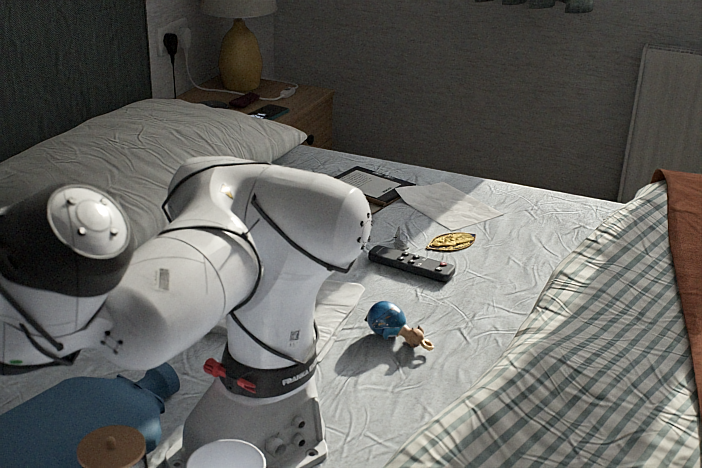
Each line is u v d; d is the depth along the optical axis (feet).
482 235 5.711
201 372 4.304
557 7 8.723
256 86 8.604
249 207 3.273
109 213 2.420
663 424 3.671
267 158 6.356
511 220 5.918
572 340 4.145
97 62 6.845
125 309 2.592
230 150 6.044
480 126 9.578
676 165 8.590
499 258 5.440
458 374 4.341
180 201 3.315
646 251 5.027
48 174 5.485
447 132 9.761
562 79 9.007
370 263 5.335
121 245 2.419
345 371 4.343
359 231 3.247
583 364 3.967
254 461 3.183
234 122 6.370
